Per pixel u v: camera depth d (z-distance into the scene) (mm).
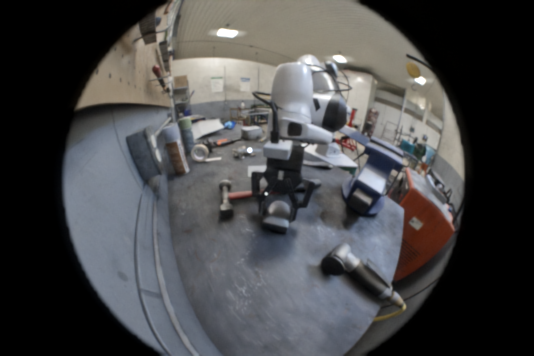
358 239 240
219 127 915
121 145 126
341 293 146
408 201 414
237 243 244
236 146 696
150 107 337
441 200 197
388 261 170
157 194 251
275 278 186
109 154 89
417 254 318
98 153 62
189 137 548
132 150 162
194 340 53
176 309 84
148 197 211
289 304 145
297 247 239
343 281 166
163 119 651
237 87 4220
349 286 154
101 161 69
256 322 118
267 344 83
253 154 580
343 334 73
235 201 347
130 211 122
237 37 2943
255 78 4378
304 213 318
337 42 2359
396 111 4083
